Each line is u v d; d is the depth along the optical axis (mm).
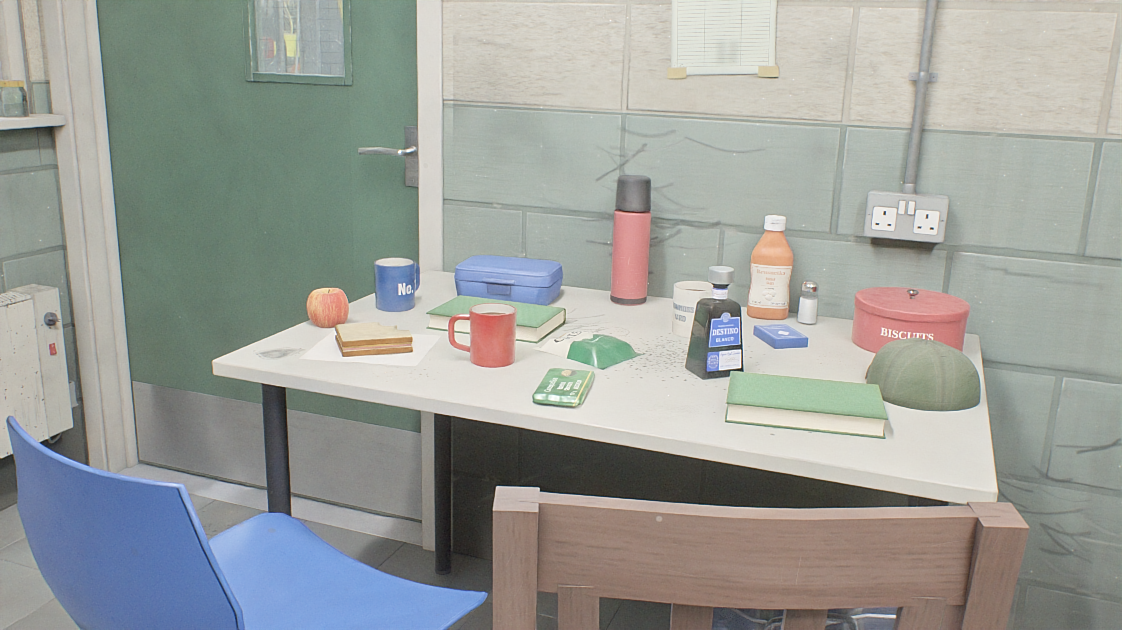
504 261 2069
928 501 1300
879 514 747
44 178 2647
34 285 2612
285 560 1546
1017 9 1769
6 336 2470
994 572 752
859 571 751
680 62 2000
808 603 755
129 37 2594
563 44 2082
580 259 2184
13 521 2588
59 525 1150
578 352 1670
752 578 748
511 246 2237
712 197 2045
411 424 2565
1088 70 1751
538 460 2345
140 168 2684
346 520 2644
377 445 2618
